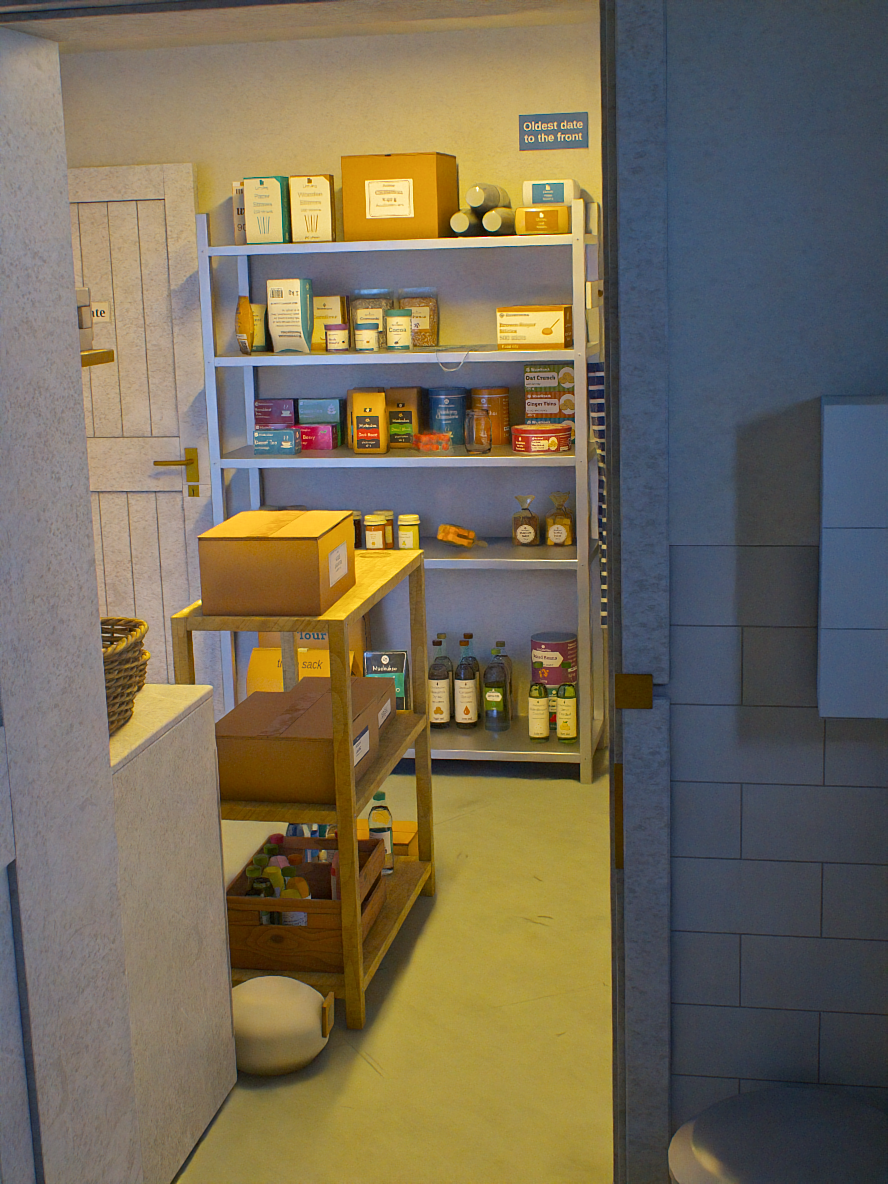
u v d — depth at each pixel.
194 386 5.480
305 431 5.392
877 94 1.861
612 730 2.120
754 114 1.891
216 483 5.252
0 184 2.206
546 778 5.291
